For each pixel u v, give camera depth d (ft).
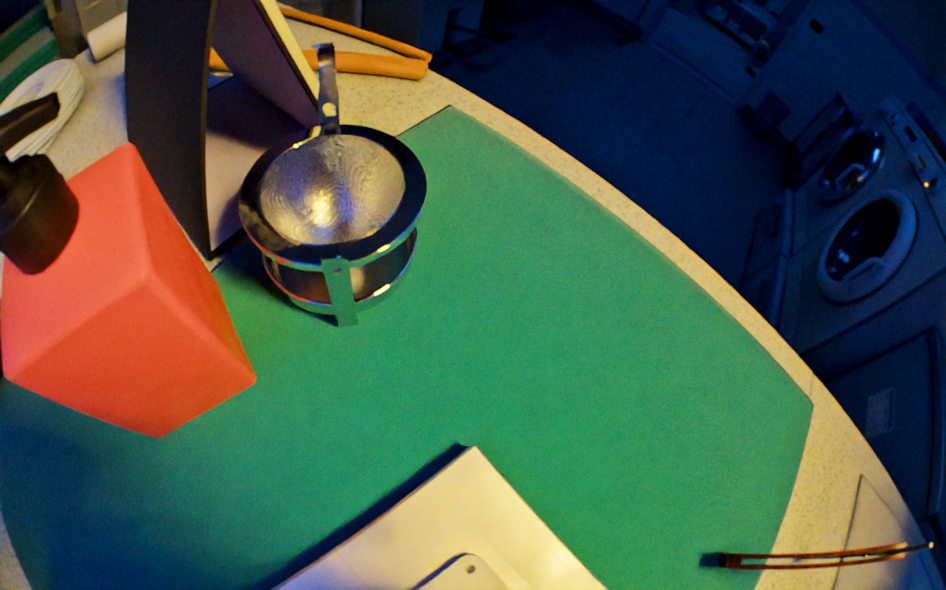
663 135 6.564
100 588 0.388
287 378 0.685
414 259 0.847
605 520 0.676
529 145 1.100
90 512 0.456
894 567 0.668
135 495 0.509
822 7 4.760
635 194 5.535
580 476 0.709
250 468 0.598
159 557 0.472
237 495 0.571
